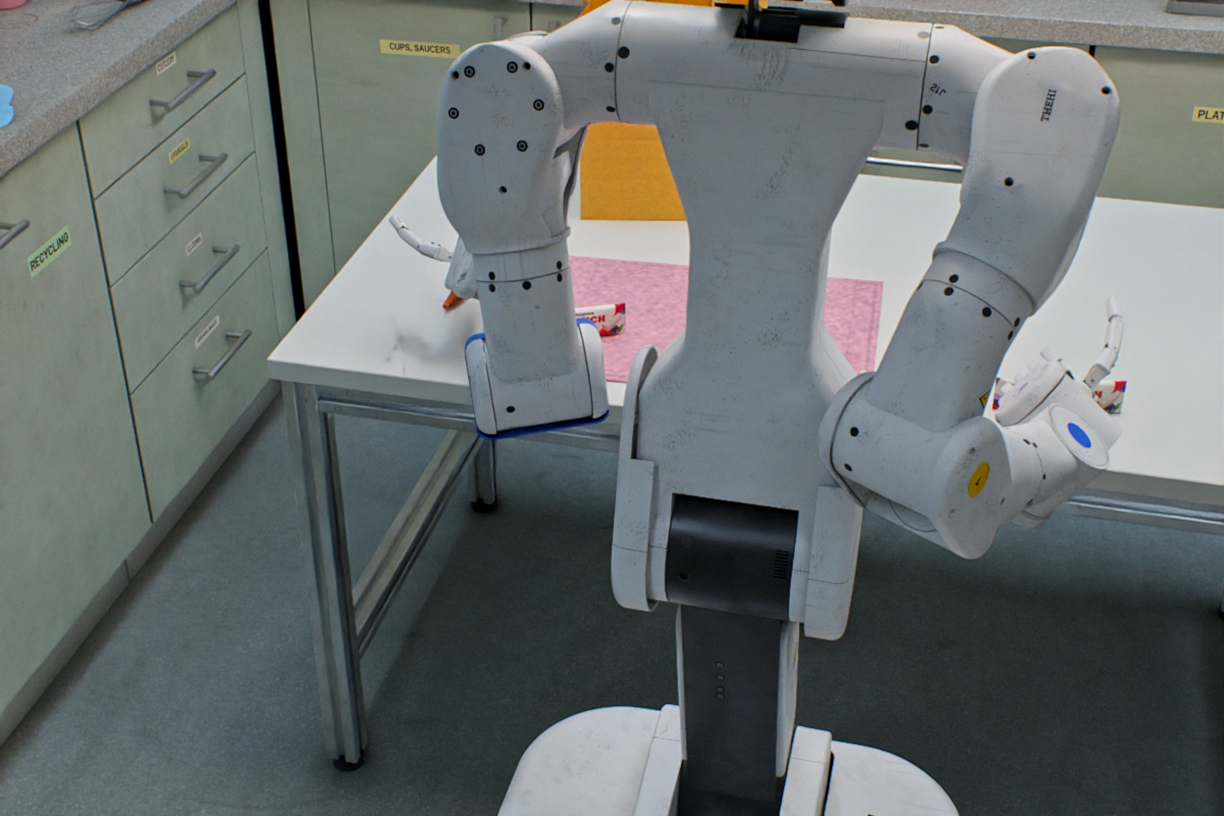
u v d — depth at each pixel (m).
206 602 2.729
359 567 2.809
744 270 1.383
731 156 1.344
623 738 1.918
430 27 2.783
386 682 2.562
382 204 2.989
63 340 2.346
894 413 1.269
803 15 1.321
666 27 1.332
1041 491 1.436
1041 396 1.551
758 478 1.463
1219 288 2.175
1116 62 2.545
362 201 2.995
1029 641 2.647
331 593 2.215
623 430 1.473
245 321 2.943
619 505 1.490
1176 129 2.578
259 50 2.861
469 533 2.892
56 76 2.296
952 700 2.528
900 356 1.267
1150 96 2.560
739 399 1.434
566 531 2.897
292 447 2.096
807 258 1.365
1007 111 1.244
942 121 1.293
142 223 2.529
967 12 2.533
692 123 1.340
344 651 2.269
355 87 2.876
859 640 2.648
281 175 3.699
